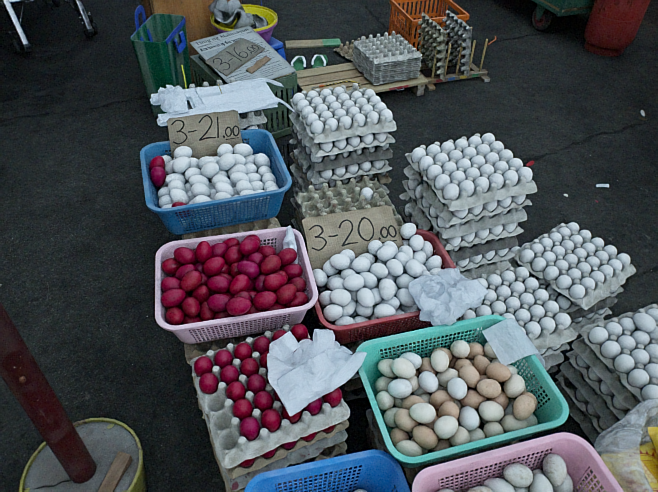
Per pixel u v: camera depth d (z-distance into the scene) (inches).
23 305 76.78
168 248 58.95
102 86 122.91
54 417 44.90
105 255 84.27
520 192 61.97
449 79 126.85
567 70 134.04
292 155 80.86
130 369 69.57
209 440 62.93
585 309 66.02
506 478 43.09
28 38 139.72
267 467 48.87
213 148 69.27
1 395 66.62
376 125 70.90
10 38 130.64
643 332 58.89
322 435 48.90
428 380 50.25
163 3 112.01
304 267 57.62
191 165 65.21
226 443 46.85
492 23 154.55
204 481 59.55
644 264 85.58
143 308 76.83
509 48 142.70
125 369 69.56
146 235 87.76
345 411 48.43
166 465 60.74
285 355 50.22
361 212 63.86
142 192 95.75
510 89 126.47
